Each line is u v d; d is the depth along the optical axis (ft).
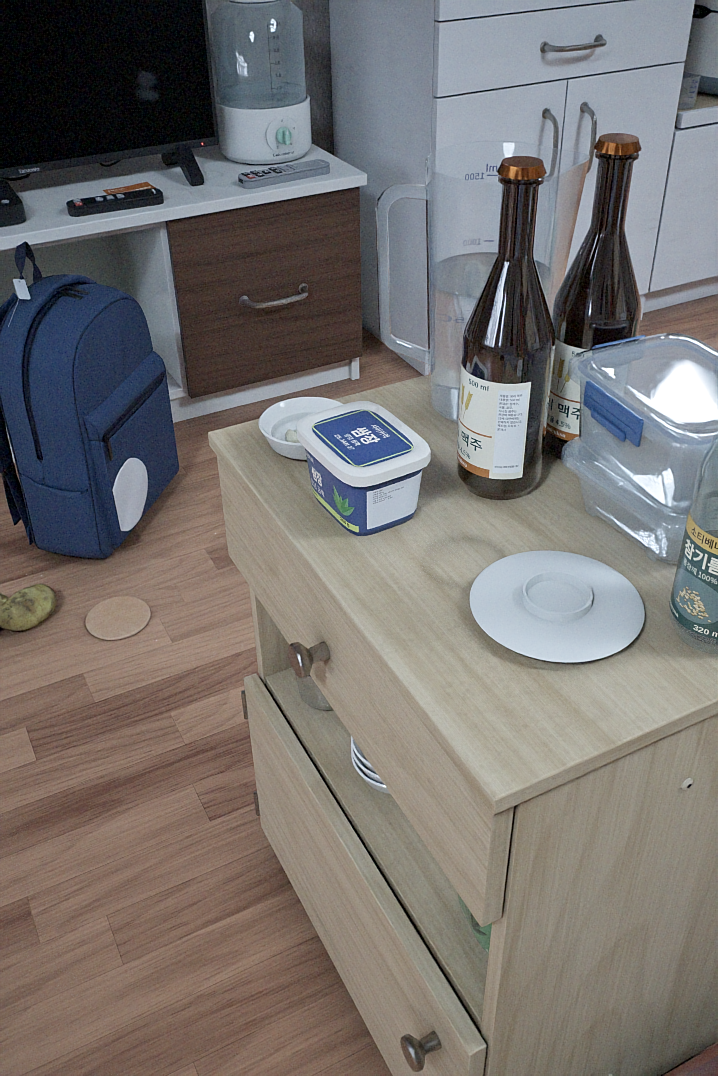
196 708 4.619
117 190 6.125
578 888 2.183
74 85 5.763
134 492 5.510
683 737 2.040
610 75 6.552
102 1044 3.370
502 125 6.378
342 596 2.278
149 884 3.868
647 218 7.343
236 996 3.496
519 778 1.844
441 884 2.773
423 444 2.414
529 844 1.979
